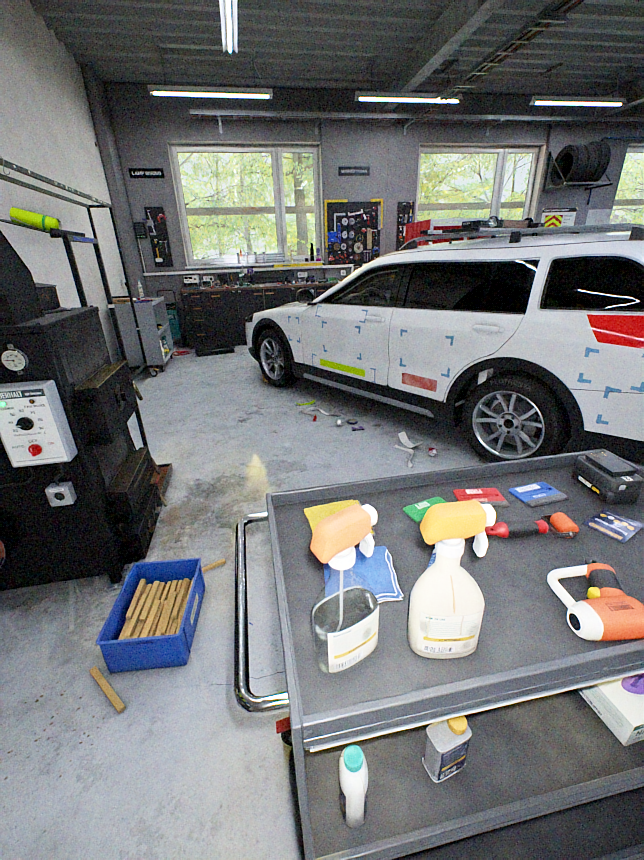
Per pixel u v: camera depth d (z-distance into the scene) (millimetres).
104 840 1035
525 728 792
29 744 1247
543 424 2362
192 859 996
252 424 3557
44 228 1840
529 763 738
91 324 1733
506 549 742
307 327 3744
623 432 2082
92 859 1003
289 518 853
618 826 926
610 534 767
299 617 619
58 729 1283
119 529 1793
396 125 6403
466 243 2796
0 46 3251
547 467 1012
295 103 6038
